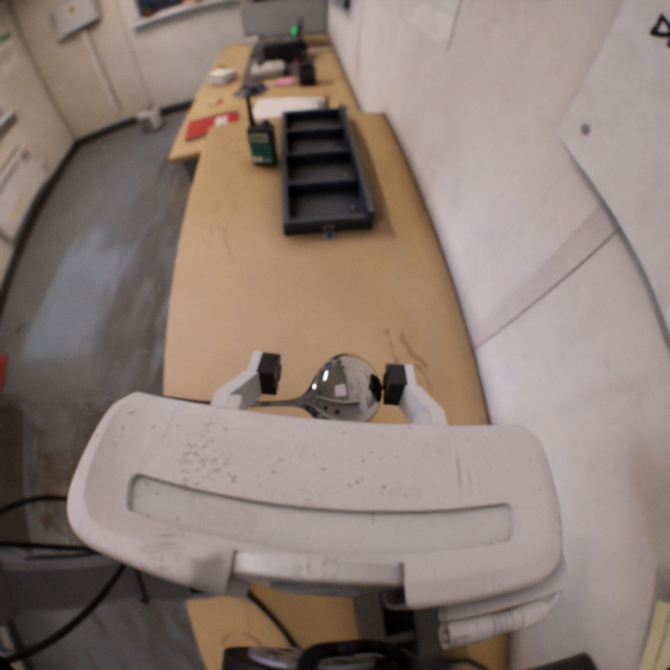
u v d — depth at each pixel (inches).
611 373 8.05
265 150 22.93
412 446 4.33
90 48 48.77
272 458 4.00
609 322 8.07
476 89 12.75
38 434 43.73
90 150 82.09
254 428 4.36
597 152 6.26
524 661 8.69
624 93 4.28
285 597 12.61
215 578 2.50
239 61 50.11
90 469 3.07
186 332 18.43
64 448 43.72
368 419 6.05
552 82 7.59
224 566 2.67
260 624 11.70
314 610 12.35
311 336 18.73
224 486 3.56
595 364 8.87
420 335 19.07
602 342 8.48
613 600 5.26
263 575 2.45
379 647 2.38
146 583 6.87
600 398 8.57
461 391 17.77
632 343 7.05
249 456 3.98
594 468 8.50
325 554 2.99
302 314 19.27
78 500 2.61
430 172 21.58
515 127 10.91
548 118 8.69
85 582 5.22
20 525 33.79
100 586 5.55
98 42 48.99
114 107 75.47
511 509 3.51
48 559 4.84
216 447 4.01
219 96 42.09
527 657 8.63
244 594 3.27
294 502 3.52
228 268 20.38
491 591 2.55
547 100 8.31
